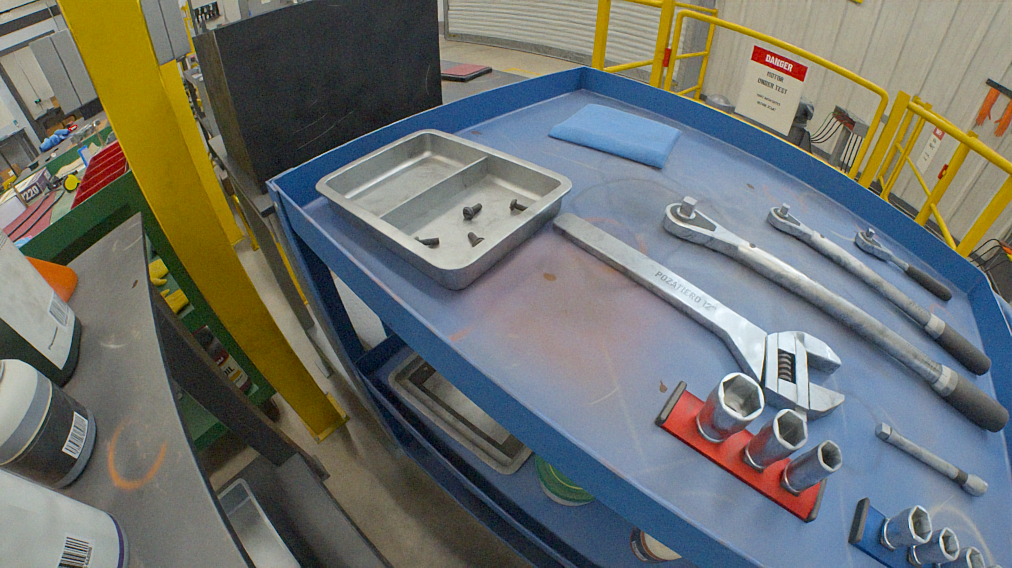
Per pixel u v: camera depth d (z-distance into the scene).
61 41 0.191
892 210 0.387
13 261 0.150
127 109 0.310
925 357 0.226
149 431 0.186
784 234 0.383
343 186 0.382
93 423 0.170
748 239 0.370
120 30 0.245
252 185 0.448
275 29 0.316
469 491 0.812
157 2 0.263
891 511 0.162
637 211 0.390
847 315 0.273
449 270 0.273
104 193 0.388
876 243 0.365
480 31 4.678
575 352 0.268
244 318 0.664
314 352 1.246
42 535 0.075
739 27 1.208
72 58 0.212
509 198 0.390
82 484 0.142
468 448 0.528
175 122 0.384
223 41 0.276
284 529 0.668
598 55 1.760
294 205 0.304
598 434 0.226
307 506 0.717
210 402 0.545
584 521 0.477
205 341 0.801
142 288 0.282
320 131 0.448
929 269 0.365
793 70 1.164
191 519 0.153
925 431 0.200
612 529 0.467
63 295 0.255
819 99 2.561
